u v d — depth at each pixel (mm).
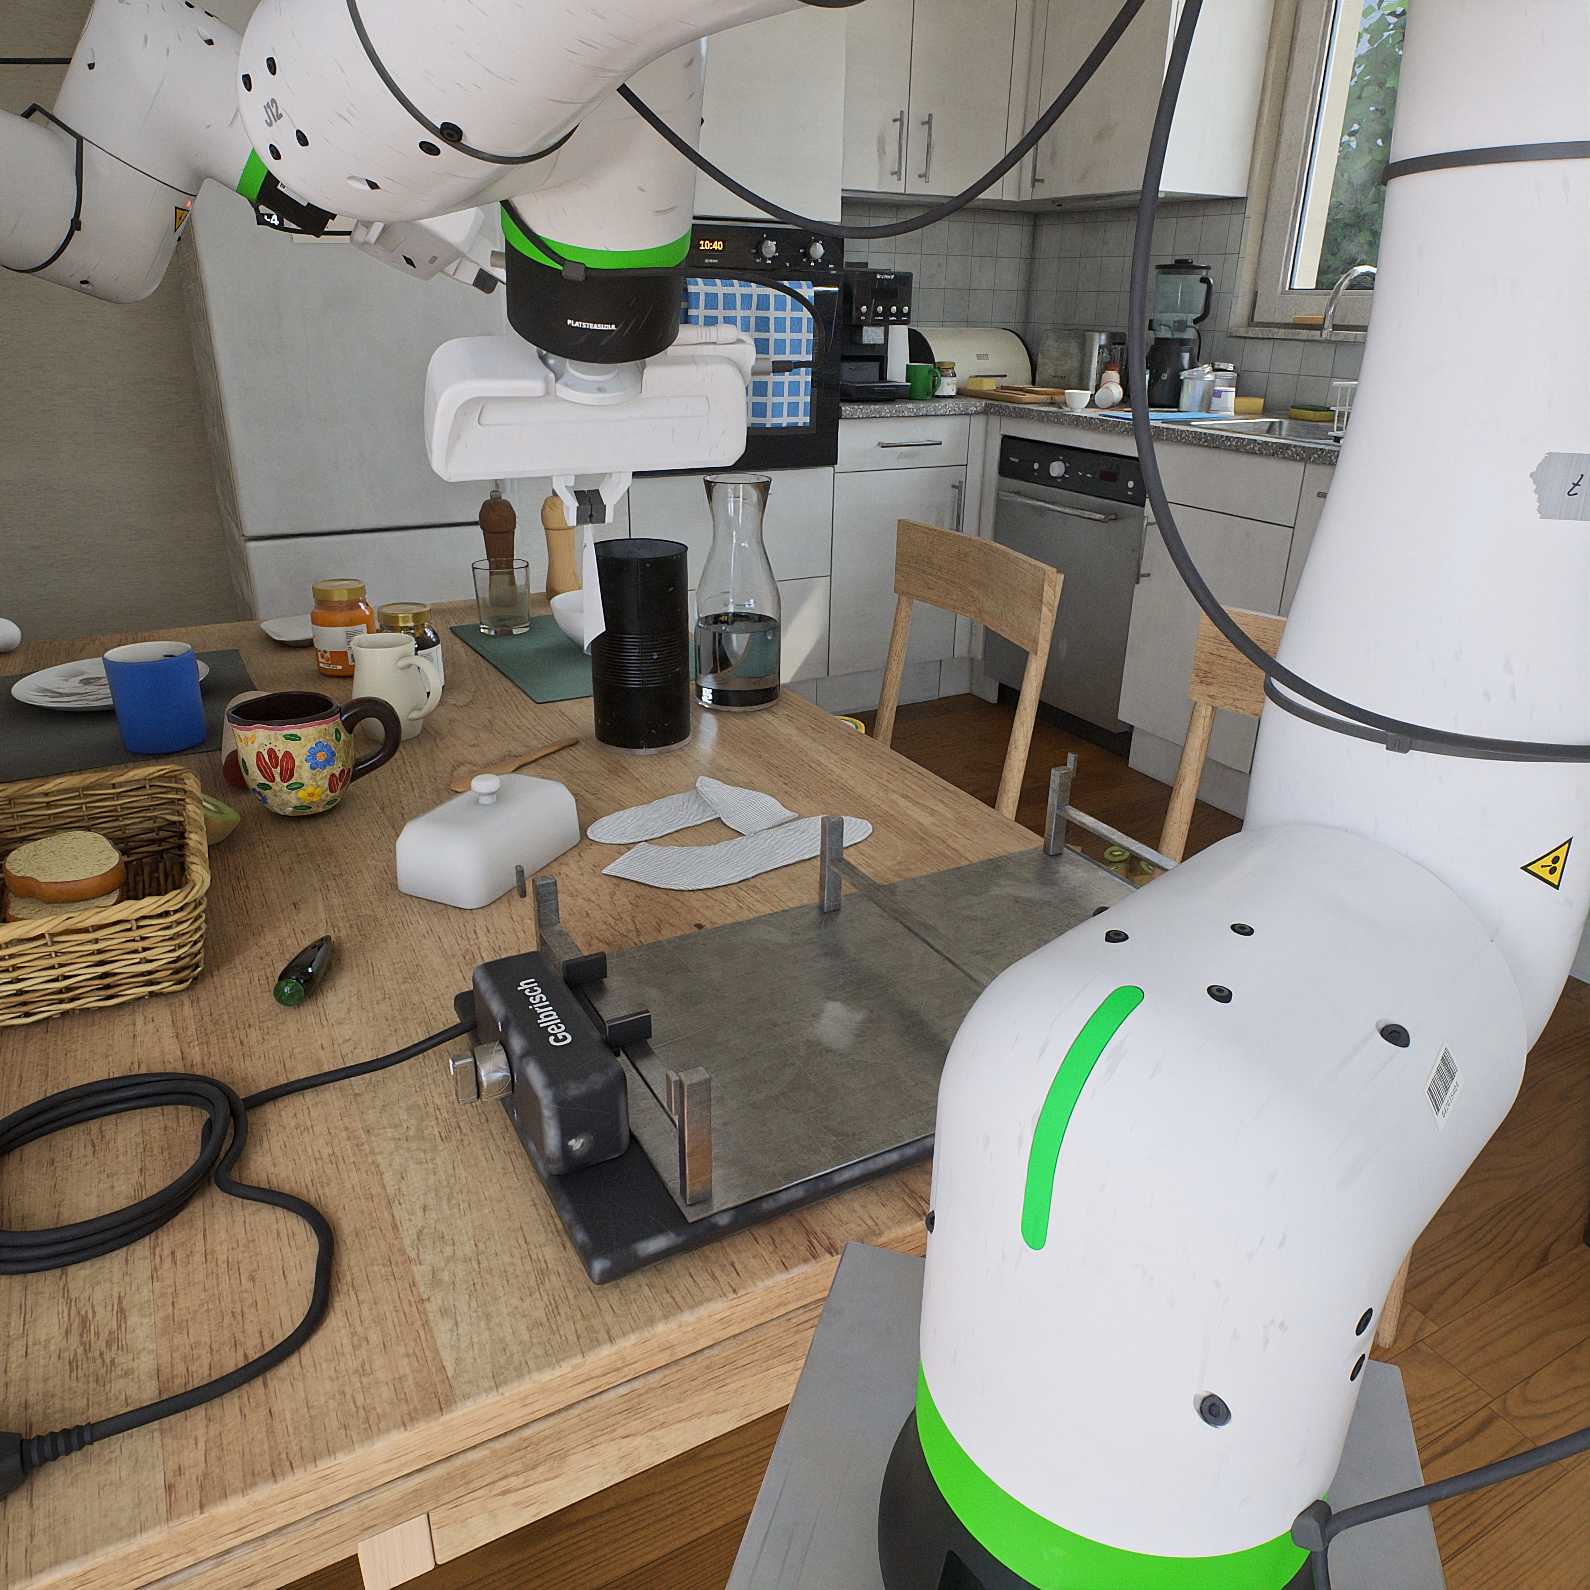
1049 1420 330
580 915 887
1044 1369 325
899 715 3618
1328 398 3094
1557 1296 1536
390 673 1186
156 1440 479
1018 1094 311
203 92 867
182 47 854
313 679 1405
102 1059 712
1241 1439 316
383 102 445
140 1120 661
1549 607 374
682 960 780
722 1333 557
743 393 747
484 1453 513
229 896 904
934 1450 384
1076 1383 320
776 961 781
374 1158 636
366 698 1034
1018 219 3902
